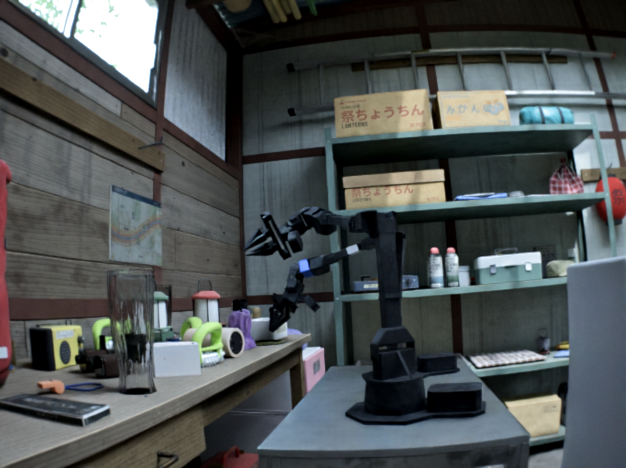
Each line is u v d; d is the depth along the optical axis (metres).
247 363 0.994
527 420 1.989
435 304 2.555
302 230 1.271
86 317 1.239
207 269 2.214
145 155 1.630
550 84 2.484
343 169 2.737
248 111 2.891
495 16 2.680
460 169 2.613
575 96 2.447
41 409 0.447
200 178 2.199
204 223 2.220
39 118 1.054
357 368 1.531
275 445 0.743
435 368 1.302
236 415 1.788
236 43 2.832
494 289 2.060
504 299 2.485
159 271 1.728
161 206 1.777
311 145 2.789
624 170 2.395
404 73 2.738
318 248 2.710
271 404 1.771
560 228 2.468
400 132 2.223
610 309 0.203
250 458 1.494
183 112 2.239
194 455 0.689
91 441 0.420
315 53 2.858
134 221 1.564
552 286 2.439
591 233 2.424
